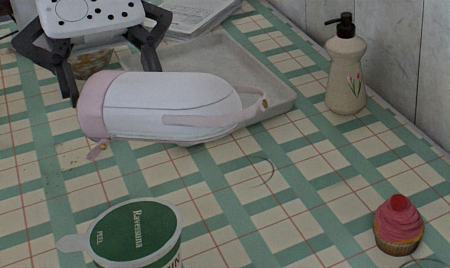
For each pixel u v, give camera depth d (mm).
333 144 923
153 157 888
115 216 631
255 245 737
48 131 943
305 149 911
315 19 1233
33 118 975
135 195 814
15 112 989
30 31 599
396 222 710
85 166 868
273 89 1051
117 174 853
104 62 1074
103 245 595
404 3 932
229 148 910
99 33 623
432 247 738
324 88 1070
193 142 546
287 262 714
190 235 750
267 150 907
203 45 1185
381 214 723
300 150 908
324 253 727
